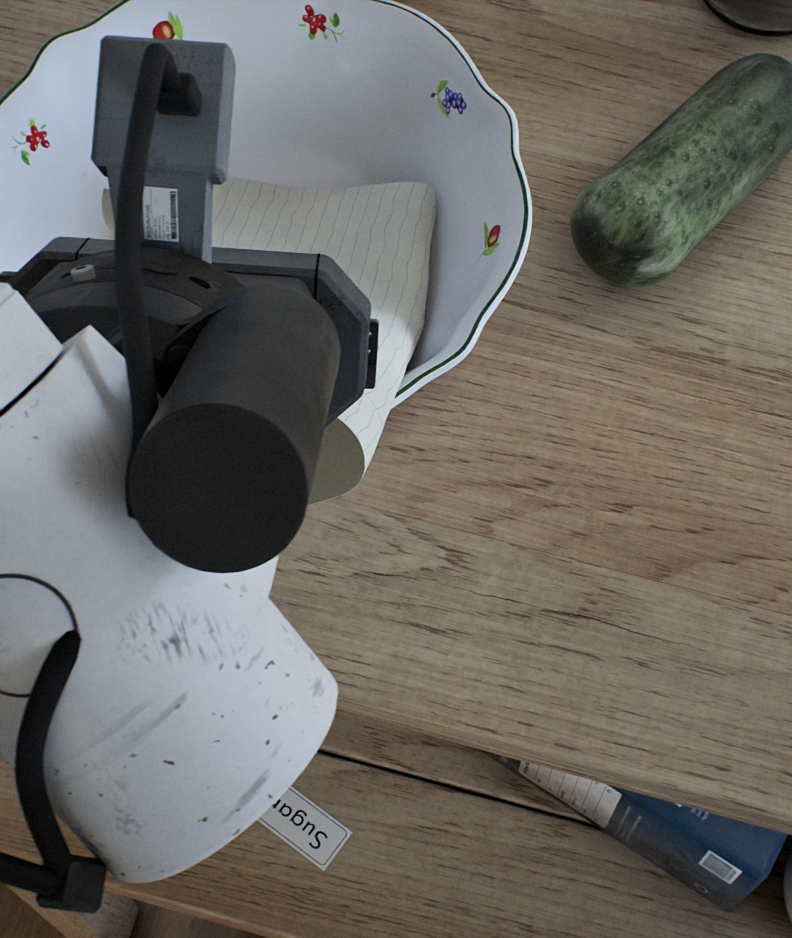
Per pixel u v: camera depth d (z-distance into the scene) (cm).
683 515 68.2
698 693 64.6
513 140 68.5
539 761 65.0
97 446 31.4
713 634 65.8
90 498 30.8
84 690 30.8
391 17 71.9
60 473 30.5
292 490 29.3
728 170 70.8
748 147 71.3
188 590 31.8
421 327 68.2
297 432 29.7
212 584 32.4
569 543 67.6
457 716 64.2
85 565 30.6
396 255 70.3
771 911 90.1
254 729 32.0
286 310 35.6
